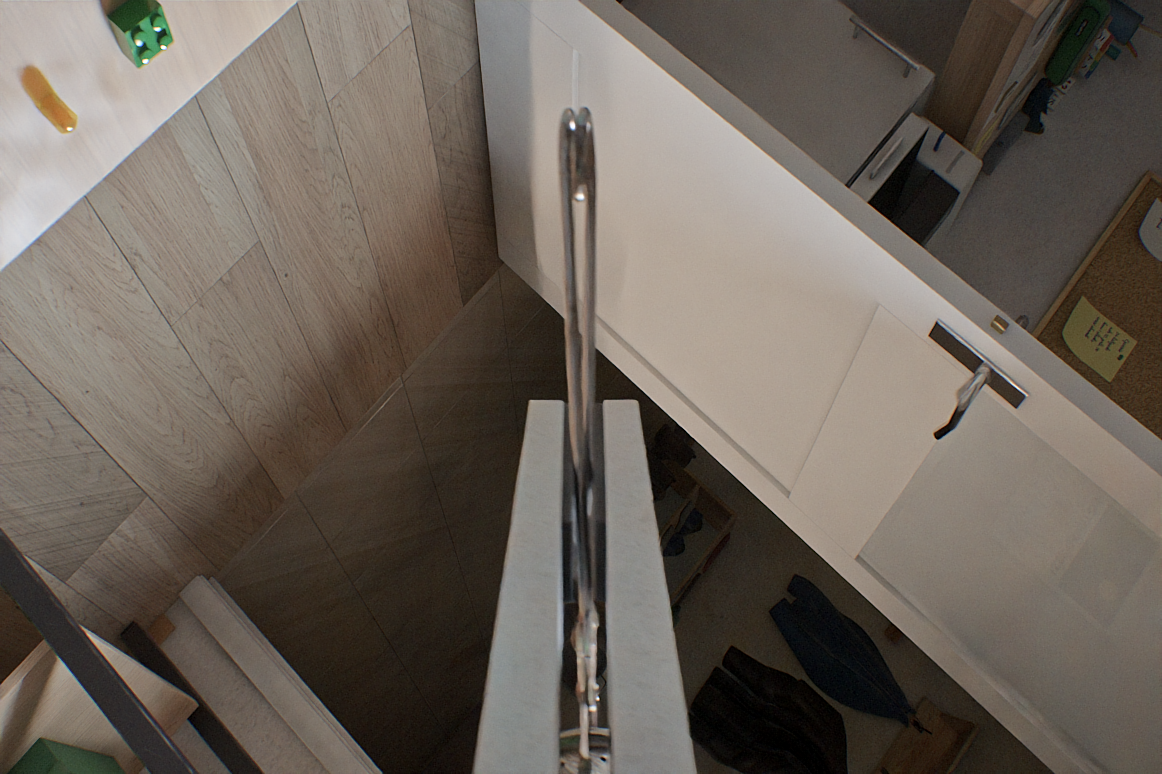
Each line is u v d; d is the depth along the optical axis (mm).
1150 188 2679
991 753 5332
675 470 5576
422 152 2103
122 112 407
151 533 2108
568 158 203
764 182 1645
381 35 1795
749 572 5659
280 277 1962
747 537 5725
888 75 2254
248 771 2132
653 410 4896
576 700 5435
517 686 154
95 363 1694
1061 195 2687
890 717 5360
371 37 1777
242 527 2393
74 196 411
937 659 2264
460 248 2463
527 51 1912
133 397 1819
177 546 2216
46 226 409
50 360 1610
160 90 415
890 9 2893
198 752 2233
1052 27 2280
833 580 5641
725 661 5362
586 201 217
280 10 442
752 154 1622
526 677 155
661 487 5139
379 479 2850
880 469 1938
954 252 2633
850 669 5454
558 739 163
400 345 2501
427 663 4282
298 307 2066
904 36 2862
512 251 2544
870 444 1909
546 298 2575
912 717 5378
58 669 1667
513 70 1992
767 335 1960
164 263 1689
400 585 3481
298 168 1822
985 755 5329
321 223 1968
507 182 2321
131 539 2064
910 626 2259
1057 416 1493
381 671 3848
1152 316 2555
